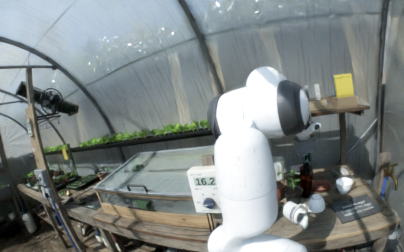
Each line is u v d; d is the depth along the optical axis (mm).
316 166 1256
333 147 1184
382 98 987
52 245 1543
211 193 551
